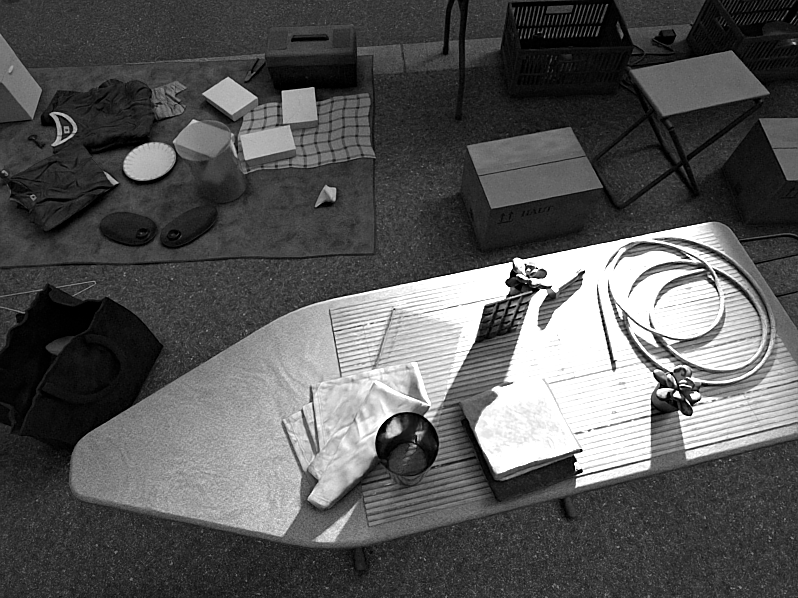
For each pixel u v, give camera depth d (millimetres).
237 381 775
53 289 1451
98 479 711
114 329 1507
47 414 1319
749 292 823
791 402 743
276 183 2107
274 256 1934
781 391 751
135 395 1671
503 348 792
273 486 702
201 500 695
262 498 695
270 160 2153
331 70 2289
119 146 2223
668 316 812
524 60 2223
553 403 720
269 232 1989
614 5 2268
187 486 704
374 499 691
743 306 818
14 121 2311
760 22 2461
